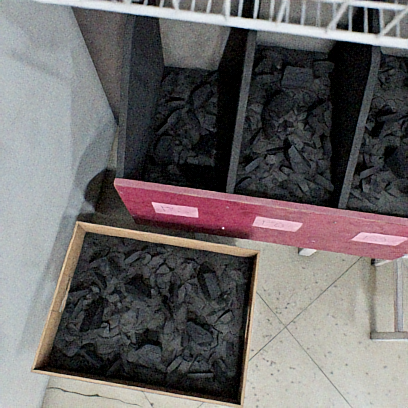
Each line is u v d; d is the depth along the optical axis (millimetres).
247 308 832
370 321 1110
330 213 701
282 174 752
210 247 843
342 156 721
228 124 910
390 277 1160
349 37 356
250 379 1045
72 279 844
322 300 1129
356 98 685
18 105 700
